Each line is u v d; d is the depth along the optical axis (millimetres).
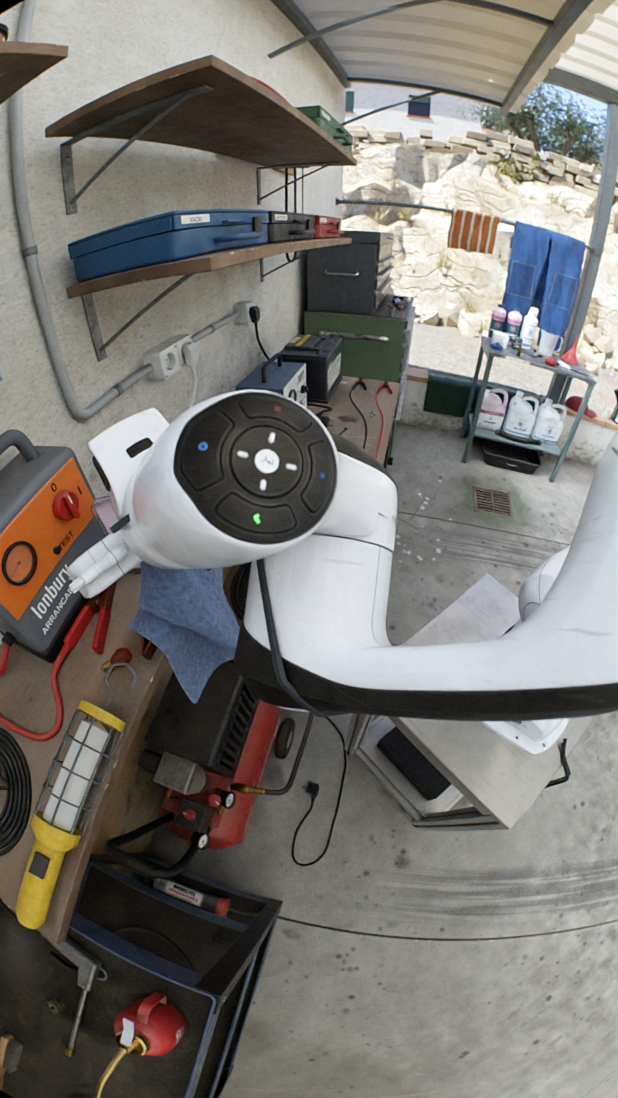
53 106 145
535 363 1728
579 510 2088
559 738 558
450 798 949
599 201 1136
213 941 457
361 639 212
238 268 897
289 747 1159
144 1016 148
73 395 485
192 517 141
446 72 692
